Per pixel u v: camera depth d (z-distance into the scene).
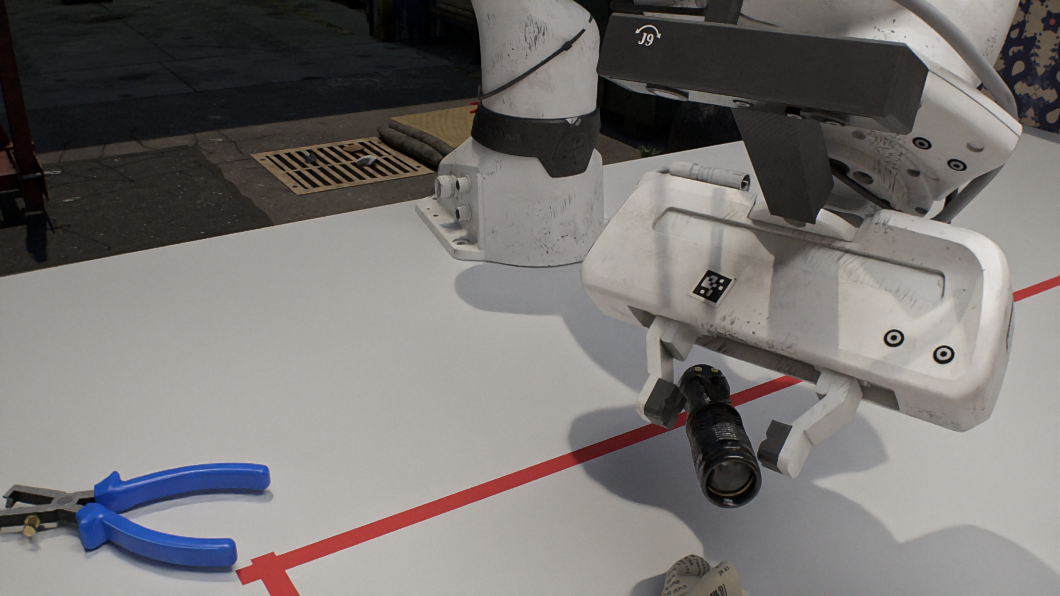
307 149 4.276
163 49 6.168
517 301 0.851
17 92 3.294
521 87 0.863
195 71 5.620
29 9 7.451
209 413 0.672
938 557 0.557
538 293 0.867
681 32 0.370
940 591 0.531
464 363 0.748
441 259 0.930
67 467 0.609
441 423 0.671
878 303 0.405
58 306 0.814
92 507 0.544
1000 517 0.592
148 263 0.900
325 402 0.690
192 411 0.674
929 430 0.681
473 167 0.920
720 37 0.360
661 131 4.655
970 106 0.383
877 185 0.438
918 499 0.607
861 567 0.548
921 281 0.404
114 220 3.447
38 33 6.572
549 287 0.880
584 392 0.714
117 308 0.814
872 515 0.591
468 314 0.825
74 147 4.223
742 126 0.397
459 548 0.553
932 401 0.380
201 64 5.794
